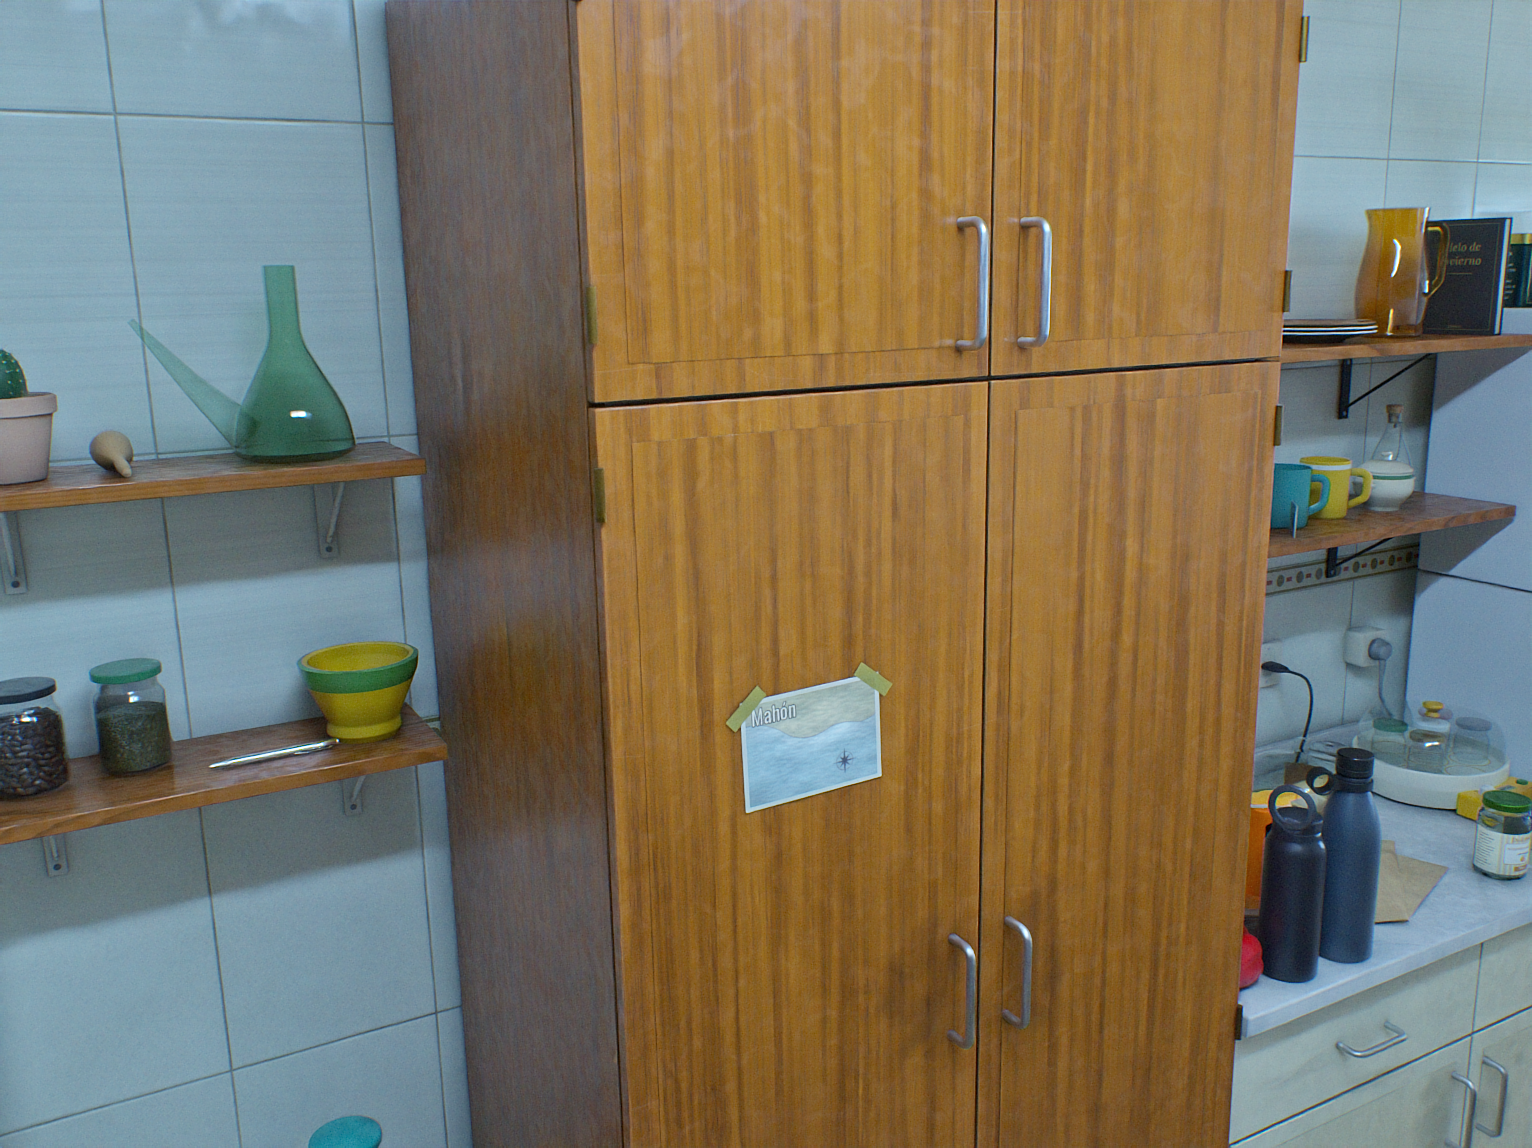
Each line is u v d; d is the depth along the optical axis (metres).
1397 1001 1.822
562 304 1.102
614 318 1.064
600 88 1.024
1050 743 1.384
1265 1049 1.696
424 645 1.631
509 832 1.435
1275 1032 1.700
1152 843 1.489
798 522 1.183
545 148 1.092
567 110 1.041
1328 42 2.190
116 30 1.354
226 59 1.407
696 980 1.221
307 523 1.536
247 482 1.325
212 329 1.449
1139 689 1.434
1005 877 1.388
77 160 1.358
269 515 1.514
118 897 1.510
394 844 1.659
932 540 1.260
